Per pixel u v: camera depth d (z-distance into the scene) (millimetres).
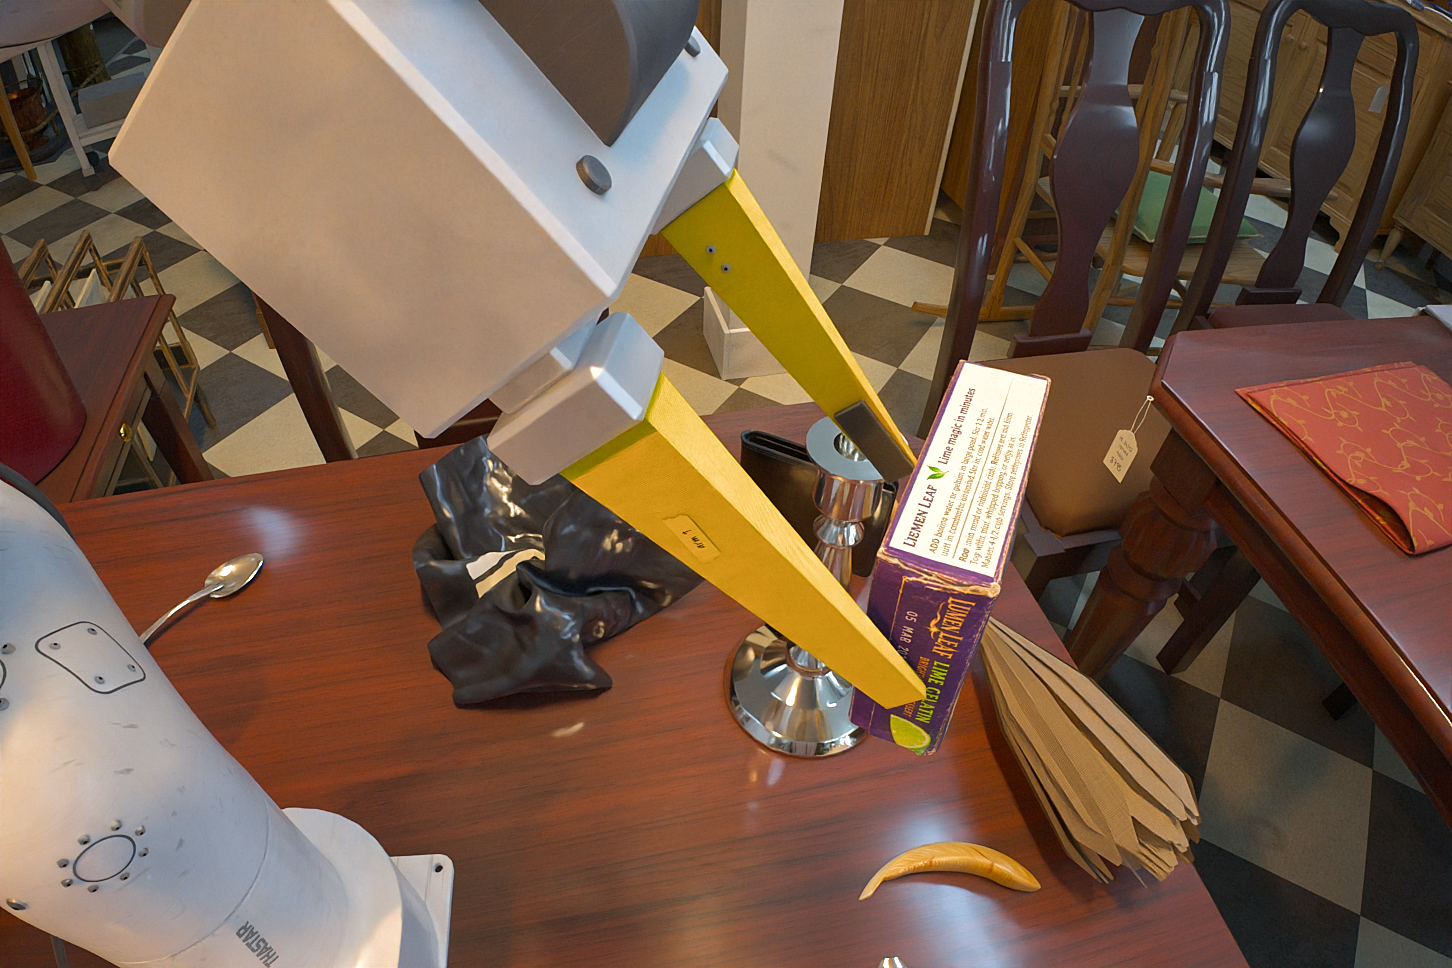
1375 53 2369
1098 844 407
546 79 118
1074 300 1268
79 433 872
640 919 423
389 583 571
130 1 110
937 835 459
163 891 219
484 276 112
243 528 601
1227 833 1240
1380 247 2815
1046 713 453
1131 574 969
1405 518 624
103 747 193
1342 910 1148
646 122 141
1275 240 2754
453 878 433
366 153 101
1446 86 2222
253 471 1733
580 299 113
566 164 113
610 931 418
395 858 433
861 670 184
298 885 291
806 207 1725
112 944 222
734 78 1543
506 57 111
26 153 2783
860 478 353
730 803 469
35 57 3494
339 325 122
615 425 126
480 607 500
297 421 1851
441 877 428
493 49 109
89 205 2663
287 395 1917
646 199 129
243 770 270
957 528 182
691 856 447
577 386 122
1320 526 645
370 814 455
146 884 212
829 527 401
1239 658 1479
